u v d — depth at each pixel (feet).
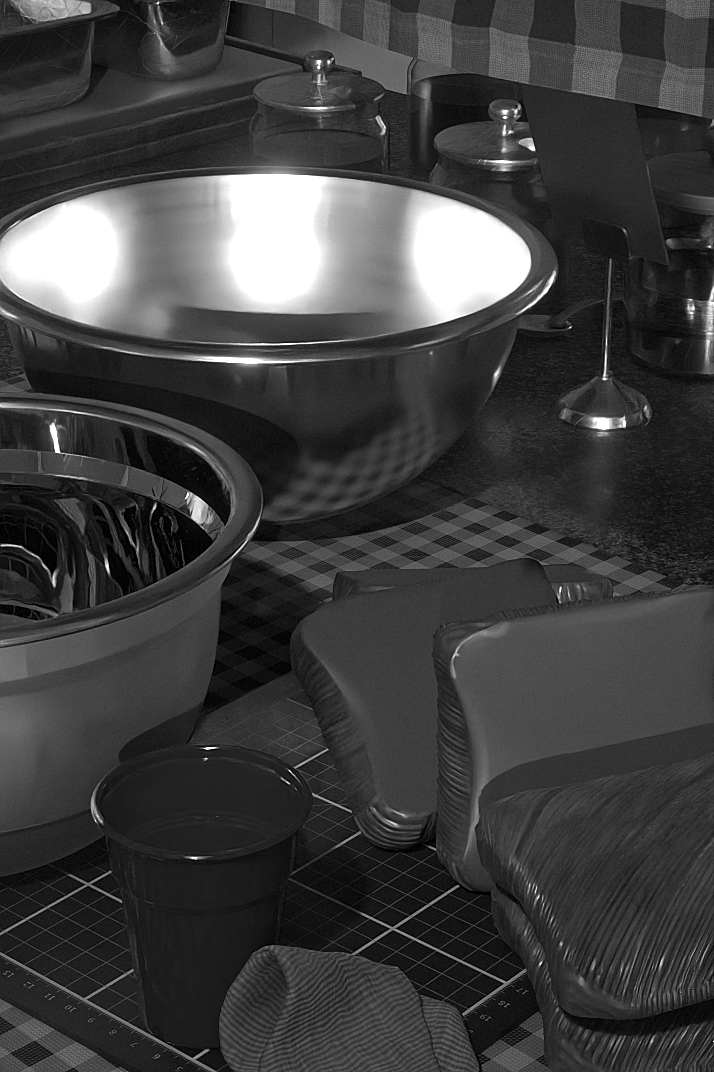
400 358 3.577
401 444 3.690
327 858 3.059
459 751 2.939
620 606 2.931
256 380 3.535
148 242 4.212
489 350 3.720
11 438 3.319
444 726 2.953
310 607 3.692
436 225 4.155
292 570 3.804
